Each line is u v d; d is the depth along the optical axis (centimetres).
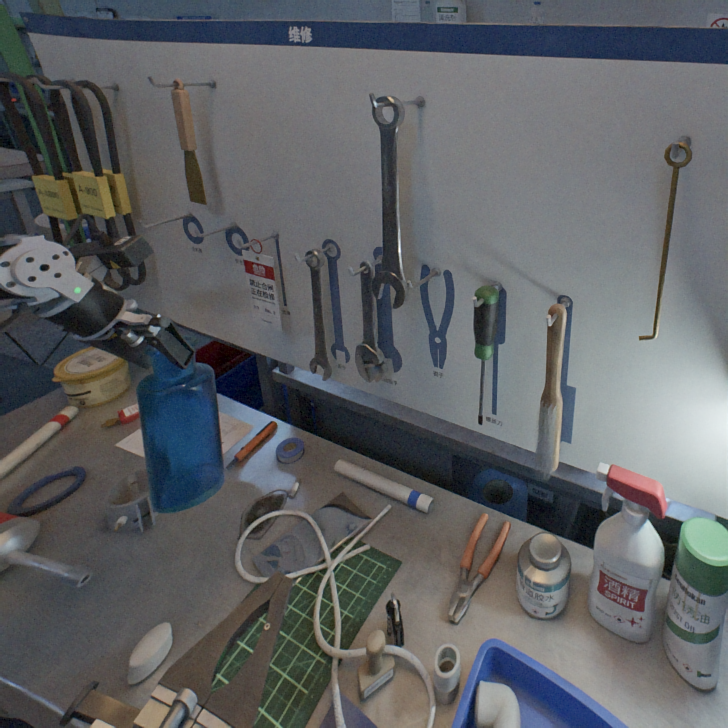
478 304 66.2
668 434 67.9
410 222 75.5
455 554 80.3
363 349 80.6
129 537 83.0
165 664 68.9
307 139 79.0
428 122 69.1
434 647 68.3
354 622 70.7
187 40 83.6
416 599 73.7
